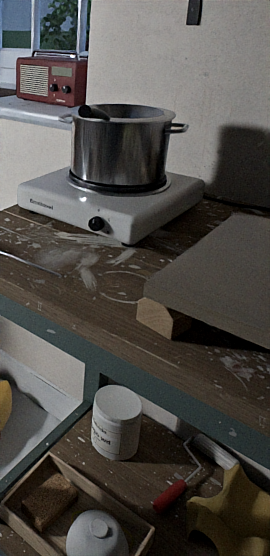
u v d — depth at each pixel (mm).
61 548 912
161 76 1000
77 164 846
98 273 677
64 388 1472
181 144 1006
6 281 661
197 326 559
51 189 837
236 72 894
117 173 797
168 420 1215
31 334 1521
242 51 877
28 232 810
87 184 830
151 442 1144
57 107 1299
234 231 674
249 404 447
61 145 1238
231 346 524
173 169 1033
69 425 1216
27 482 1022
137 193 801
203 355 510
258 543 864
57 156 1257
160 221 774
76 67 1233
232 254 608
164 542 925
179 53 961
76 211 784
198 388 482
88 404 1282
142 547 880
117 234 737
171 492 1000
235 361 501
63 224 841
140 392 583
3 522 965
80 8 1521
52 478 1020
